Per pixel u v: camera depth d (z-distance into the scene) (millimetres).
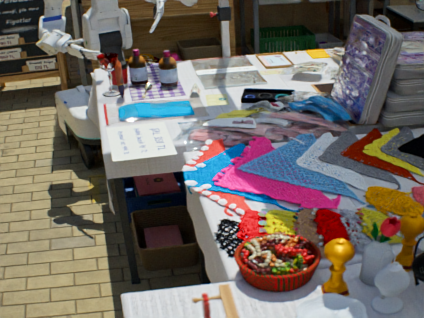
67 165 3743
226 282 1646
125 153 2318
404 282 1440
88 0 4425
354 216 1846
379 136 2350
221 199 1984
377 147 2263
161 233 2958
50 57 4534
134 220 2995
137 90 2868
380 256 1541
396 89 2354
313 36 4779
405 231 1569
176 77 2869
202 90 2835
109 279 2771
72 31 6317
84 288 2719
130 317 1533
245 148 2285
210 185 2062
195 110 2642
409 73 2307
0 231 3137
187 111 2621
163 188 3238
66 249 2985
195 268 2824
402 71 2300
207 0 4439
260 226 1825
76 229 3135
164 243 2900
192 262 2816
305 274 1562
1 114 4481
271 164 2182
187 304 1571
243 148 2309
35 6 4400
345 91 2529
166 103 2696
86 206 3326
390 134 2358
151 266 2792
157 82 2947
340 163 2161
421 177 2077
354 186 2036
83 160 3717
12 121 4358
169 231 2970
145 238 2959
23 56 4490
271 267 1597
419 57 2361
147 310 1555
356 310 1495
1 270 2844
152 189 3234
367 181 2072
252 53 5418
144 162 2387
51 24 3278
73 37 6118
